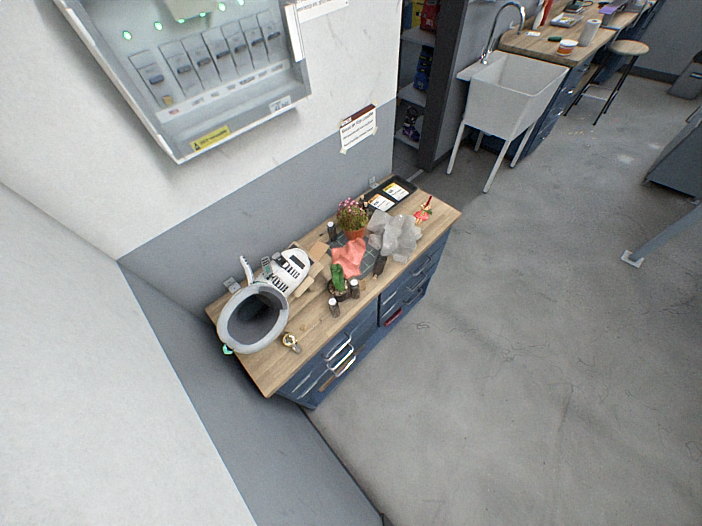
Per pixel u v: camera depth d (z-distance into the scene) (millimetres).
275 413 965
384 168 1322
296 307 961
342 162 1084
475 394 1577
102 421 293
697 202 2268
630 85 3397
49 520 191
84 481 231
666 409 1478
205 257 886
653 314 1772
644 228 2160
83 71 475
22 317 302
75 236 589
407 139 2828
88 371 329
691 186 2211
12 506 180
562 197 2404
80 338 360
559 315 1808
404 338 1788
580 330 1744
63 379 289
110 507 234
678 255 2005
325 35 738
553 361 1651
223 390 681
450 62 1909
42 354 289
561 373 1611
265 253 1078
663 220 2193
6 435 207
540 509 1288
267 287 545
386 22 849
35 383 258
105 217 626
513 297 1901
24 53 422
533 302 1871
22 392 241
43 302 349
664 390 1528
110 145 558
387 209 1184
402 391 1611
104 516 225
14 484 189
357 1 745
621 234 2142
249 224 935
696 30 2994
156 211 696
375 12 803
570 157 2700
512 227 2251
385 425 1519
